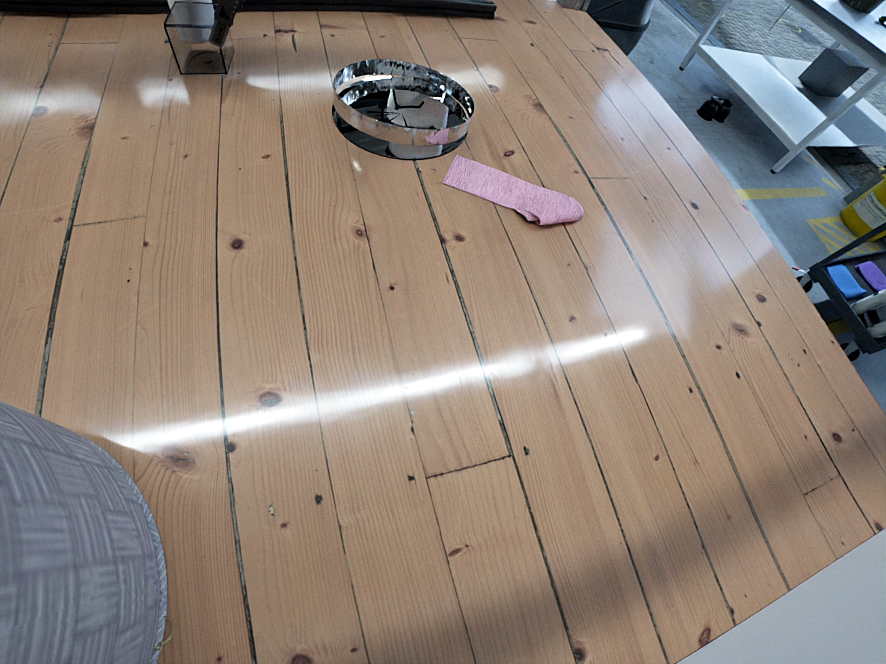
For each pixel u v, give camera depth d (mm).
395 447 378
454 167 561
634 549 370
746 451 443
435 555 341
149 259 418
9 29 554
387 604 316
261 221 466
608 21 1670
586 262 528
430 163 559
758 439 454
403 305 449
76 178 448
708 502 405
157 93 540
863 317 1727
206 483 332
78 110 500
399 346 426
